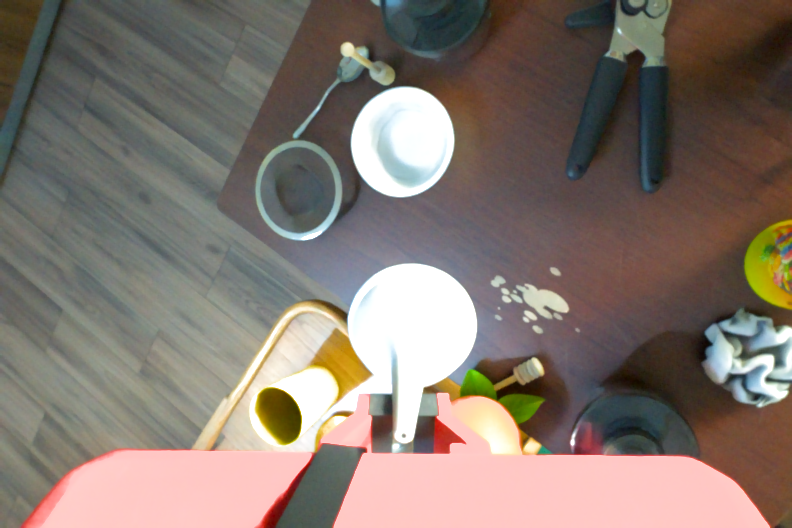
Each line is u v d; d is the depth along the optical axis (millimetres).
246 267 1564
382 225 604
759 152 476
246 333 1586
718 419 507
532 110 538
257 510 142
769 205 477
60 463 1912
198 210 1603
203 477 153
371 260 613
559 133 532
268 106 639
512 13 536
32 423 1941
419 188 535
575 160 490
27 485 1981
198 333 1647
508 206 555
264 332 1564
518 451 502
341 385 666
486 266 569
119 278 1735
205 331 1637
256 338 1576
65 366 1857
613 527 139
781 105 467
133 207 1687
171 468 156
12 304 1917
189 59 1563
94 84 1694
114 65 1659
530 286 554
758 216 481
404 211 594
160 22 1586
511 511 143
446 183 575
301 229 610
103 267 1754
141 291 1708
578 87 522
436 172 533
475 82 555
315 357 675
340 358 663
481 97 554
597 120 486
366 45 591
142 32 1611
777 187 474
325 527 129
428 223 586
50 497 142
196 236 1614
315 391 611
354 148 554
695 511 144
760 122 474
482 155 559
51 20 1716
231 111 1532
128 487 149
